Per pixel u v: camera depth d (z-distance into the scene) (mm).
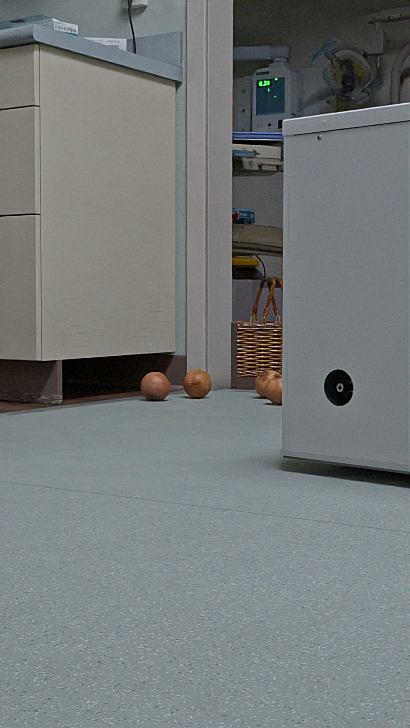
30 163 2658
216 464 1769
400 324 1547
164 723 698
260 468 1729
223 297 3177
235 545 1195
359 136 1581
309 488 1550
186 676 784
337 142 1607
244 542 1210
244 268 5582
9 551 1166
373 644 857
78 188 2782
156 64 3013
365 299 1586
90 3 3285
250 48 5448
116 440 2060
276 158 4199
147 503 1436
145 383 2809
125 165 2939
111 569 1090
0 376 2845
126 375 3269
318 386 1650
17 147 2678
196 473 1679
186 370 3152
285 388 1694
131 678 780
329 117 1613
